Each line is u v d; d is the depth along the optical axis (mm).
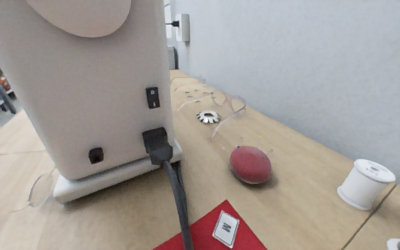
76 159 171
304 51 314
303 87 330
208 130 344
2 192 210
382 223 174
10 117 1971
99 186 198
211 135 327
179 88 613
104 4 110
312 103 320
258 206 192
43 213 185
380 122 238
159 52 168
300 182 223
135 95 173
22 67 123
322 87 298
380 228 170
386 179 165
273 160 262
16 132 339
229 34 504
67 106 147
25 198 202
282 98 378
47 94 137
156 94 178
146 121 193
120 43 147
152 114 193
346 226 172
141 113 185
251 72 451
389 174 171
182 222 119
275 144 300
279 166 250
